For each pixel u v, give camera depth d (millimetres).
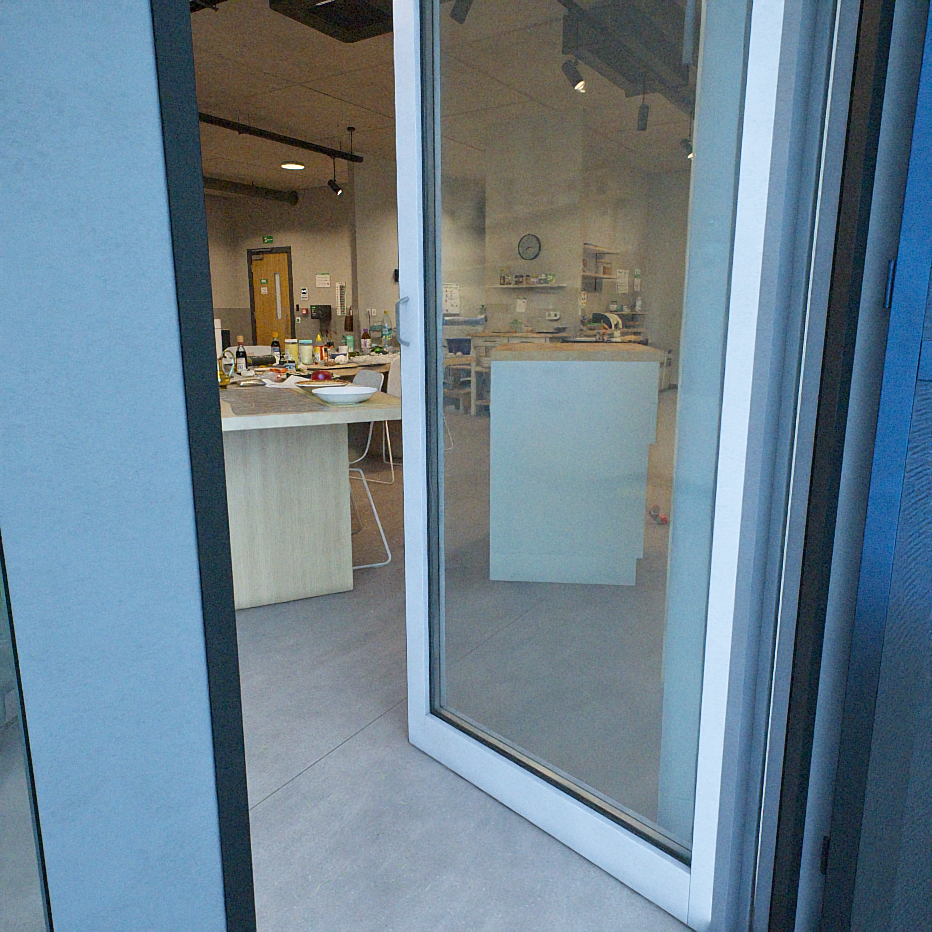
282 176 10141
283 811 1545
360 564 3066
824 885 1159
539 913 1284
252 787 1624
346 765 1701
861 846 1045
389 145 8274
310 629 2434
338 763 1709
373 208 8917
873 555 965
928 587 939
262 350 5775
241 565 2563
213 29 4948
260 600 2617
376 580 2881
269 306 11982
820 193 1051
